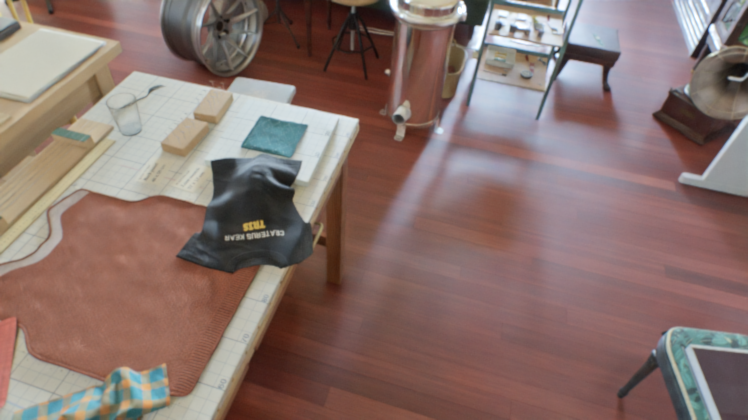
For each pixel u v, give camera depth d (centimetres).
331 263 197.6
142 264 111.0
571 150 274.0
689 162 271.0
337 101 297.1
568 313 201.3
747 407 126.6
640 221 238.7
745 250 228.7
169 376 93.6
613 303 205.6
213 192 127.8
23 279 107.0
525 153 270.6
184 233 117.6
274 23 361.4
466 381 179.7
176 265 111.1
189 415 89.3
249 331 101.3
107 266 110.4
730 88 266.7
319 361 182.7
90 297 104.6
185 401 91.0
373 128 280.4
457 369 182.8
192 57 296.1
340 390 175.5
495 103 302.4
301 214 124.2
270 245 115.3
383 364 182.9
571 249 224.8
